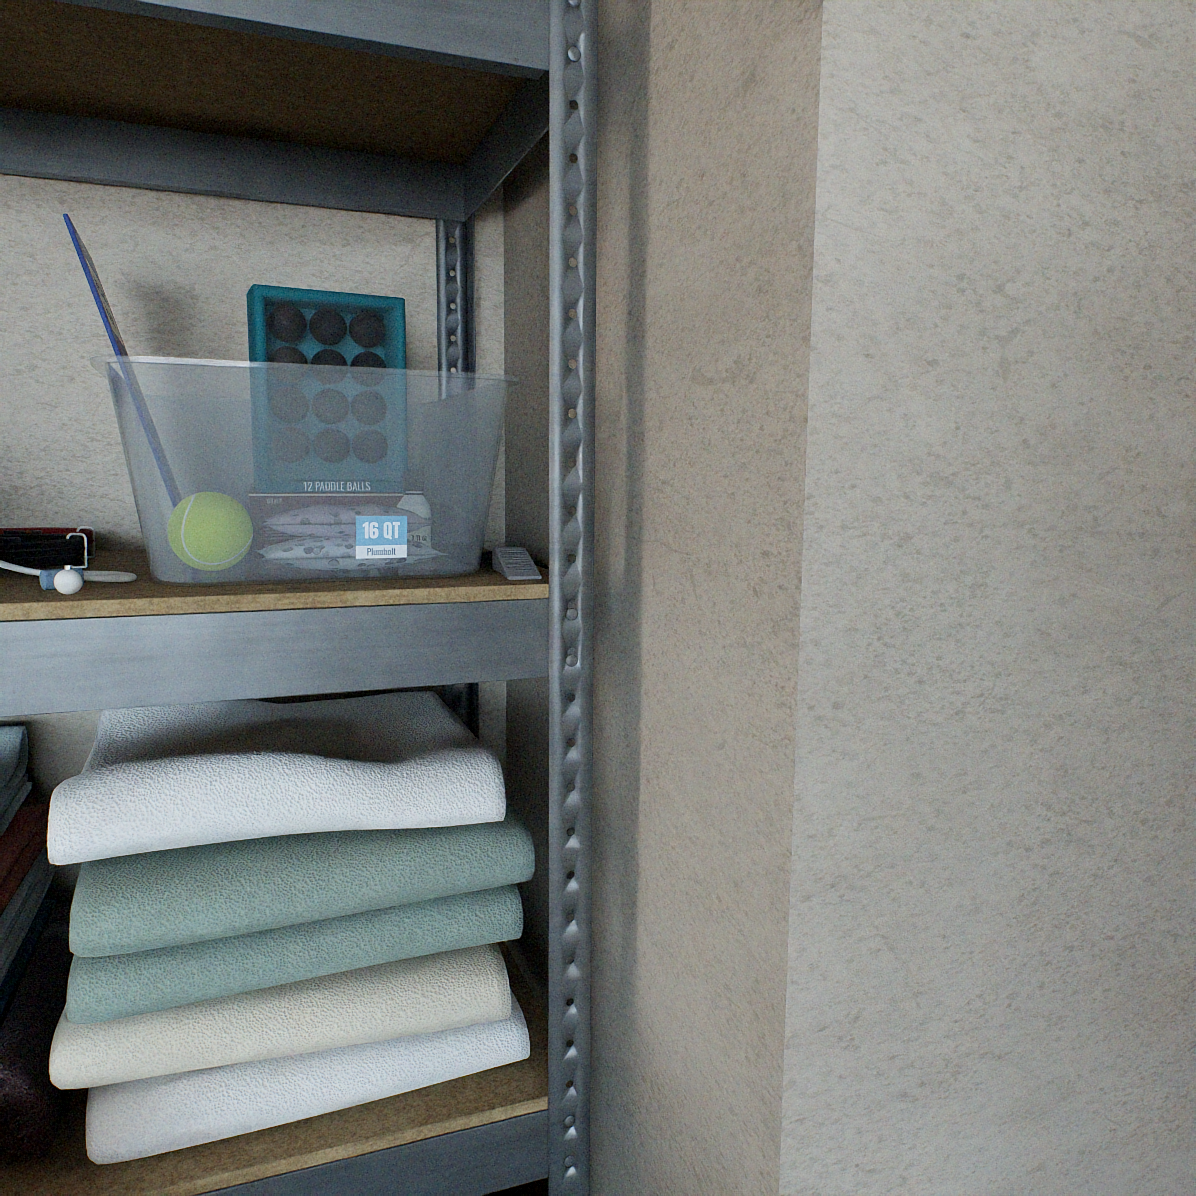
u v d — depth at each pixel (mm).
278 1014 742
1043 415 601
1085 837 663
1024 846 643
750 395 599
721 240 626
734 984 651
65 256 977
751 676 612
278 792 724
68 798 692
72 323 987
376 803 746
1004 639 613
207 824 708
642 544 772
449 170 1094
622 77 773
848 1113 617
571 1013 795
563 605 745
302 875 723
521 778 1156
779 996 594
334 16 634
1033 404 597
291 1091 746
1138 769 674
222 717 945
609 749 864
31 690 621
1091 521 627
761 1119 622
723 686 649
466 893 811
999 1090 665
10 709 618
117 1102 713
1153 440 638
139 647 641
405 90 886
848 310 540
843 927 596
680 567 706
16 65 838
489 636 728
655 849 772
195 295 1025
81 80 869
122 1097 717
